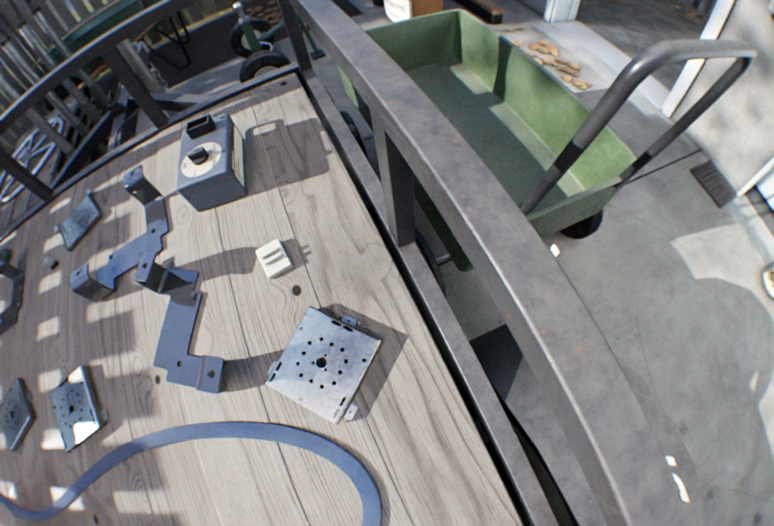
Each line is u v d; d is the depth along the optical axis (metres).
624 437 0.141
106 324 0.547
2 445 0.454
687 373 0.819
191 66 1.815
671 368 0.837
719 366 0.803
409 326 0.491
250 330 0.513
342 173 0.619
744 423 0.702
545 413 0.388
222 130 0.590
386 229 0.555
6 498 0.397
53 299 0.589
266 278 0.546
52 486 0.420
